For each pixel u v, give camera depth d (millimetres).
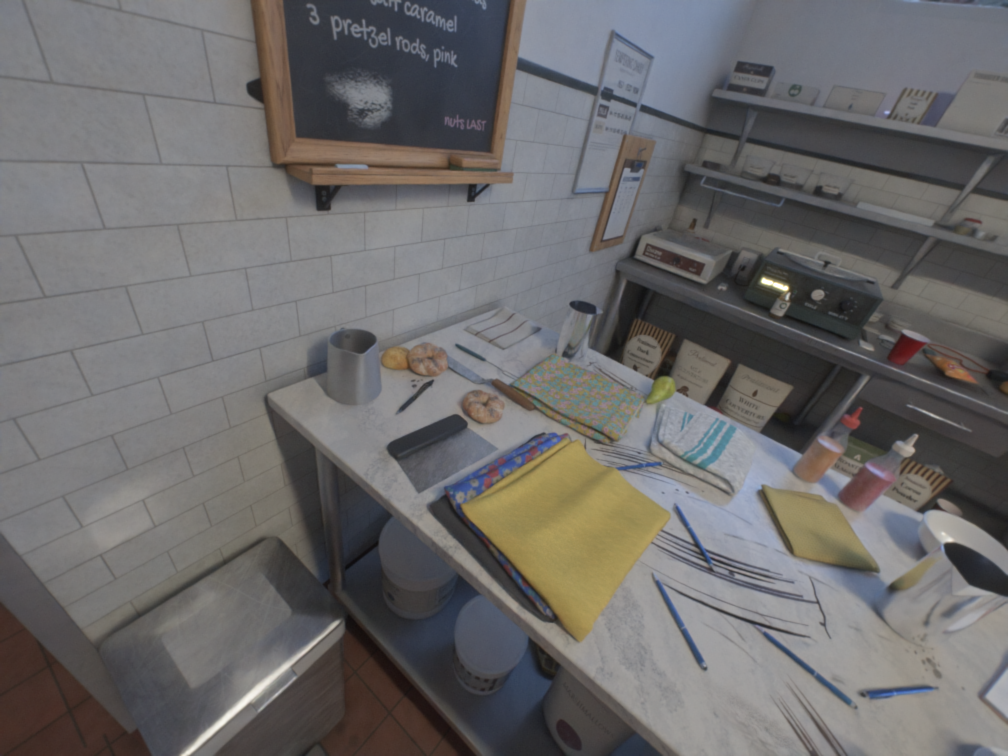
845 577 692
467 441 782
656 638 546
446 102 820
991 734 529
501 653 983
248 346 733
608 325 2229
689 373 2222
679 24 1440
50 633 687
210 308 654
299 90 608
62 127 450
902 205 1884
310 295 784
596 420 855
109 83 463
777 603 626
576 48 1066
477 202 1036
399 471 692
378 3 639
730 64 2034
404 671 1059
